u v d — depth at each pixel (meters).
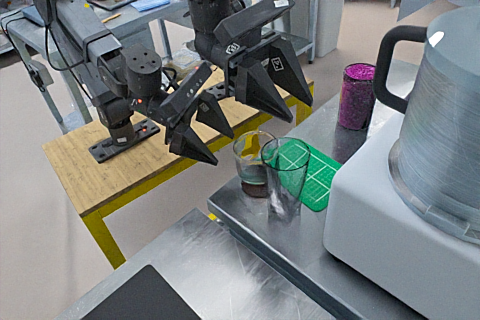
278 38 0.493
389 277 0.455
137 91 0.591
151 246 0.613
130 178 0.802
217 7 0.463
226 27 0.407
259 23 0.430
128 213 1.843
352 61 2.859
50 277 1.590
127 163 0.844
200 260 0.583
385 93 0.426
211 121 0.672
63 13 0.658
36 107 2.790
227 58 0.461
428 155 0.338
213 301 0.526
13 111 2.779
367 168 0.435
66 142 0.934
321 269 0.538
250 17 0.424
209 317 0.508
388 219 0.399
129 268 0.583
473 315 0.381
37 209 1.926
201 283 0.551
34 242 1.752
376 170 0.431
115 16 1.564
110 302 0.536
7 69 3.422
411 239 0.389
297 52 2.655
